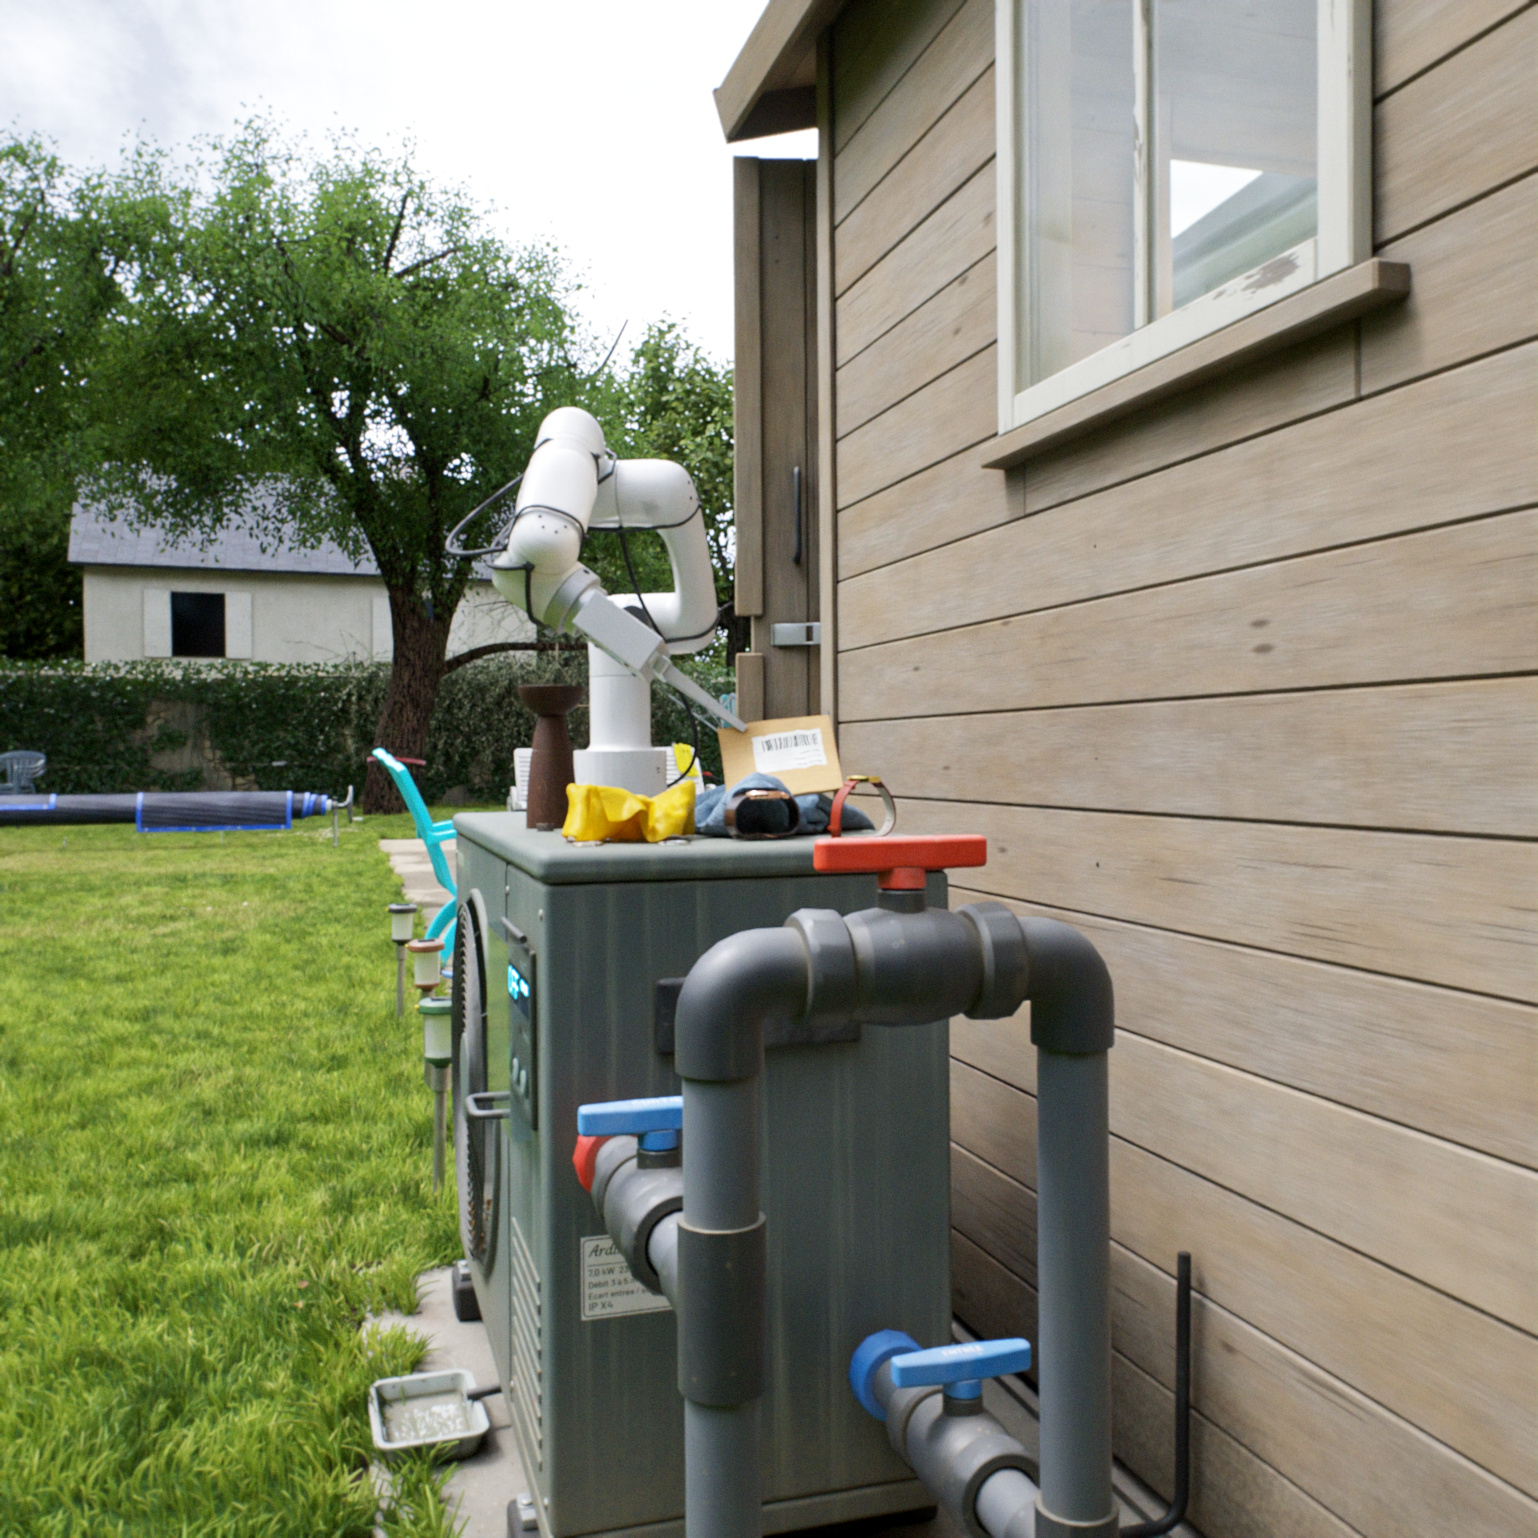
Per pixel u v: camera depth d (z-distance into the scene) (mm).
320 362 18116
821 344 2458
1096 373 1555
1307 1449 1276
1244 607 1348
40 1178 2740
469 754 22999
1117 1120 1577
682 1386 922
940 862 966
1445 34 1104
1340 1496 1236
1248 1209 1356
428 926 6854
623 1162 1155
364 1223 2428
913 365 2104
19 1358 1900
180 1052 3887
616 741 1867
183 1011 4508
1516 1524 1052
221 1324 2016
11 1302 2156
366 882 9020
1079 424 1580
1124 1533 1405
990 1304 1889
